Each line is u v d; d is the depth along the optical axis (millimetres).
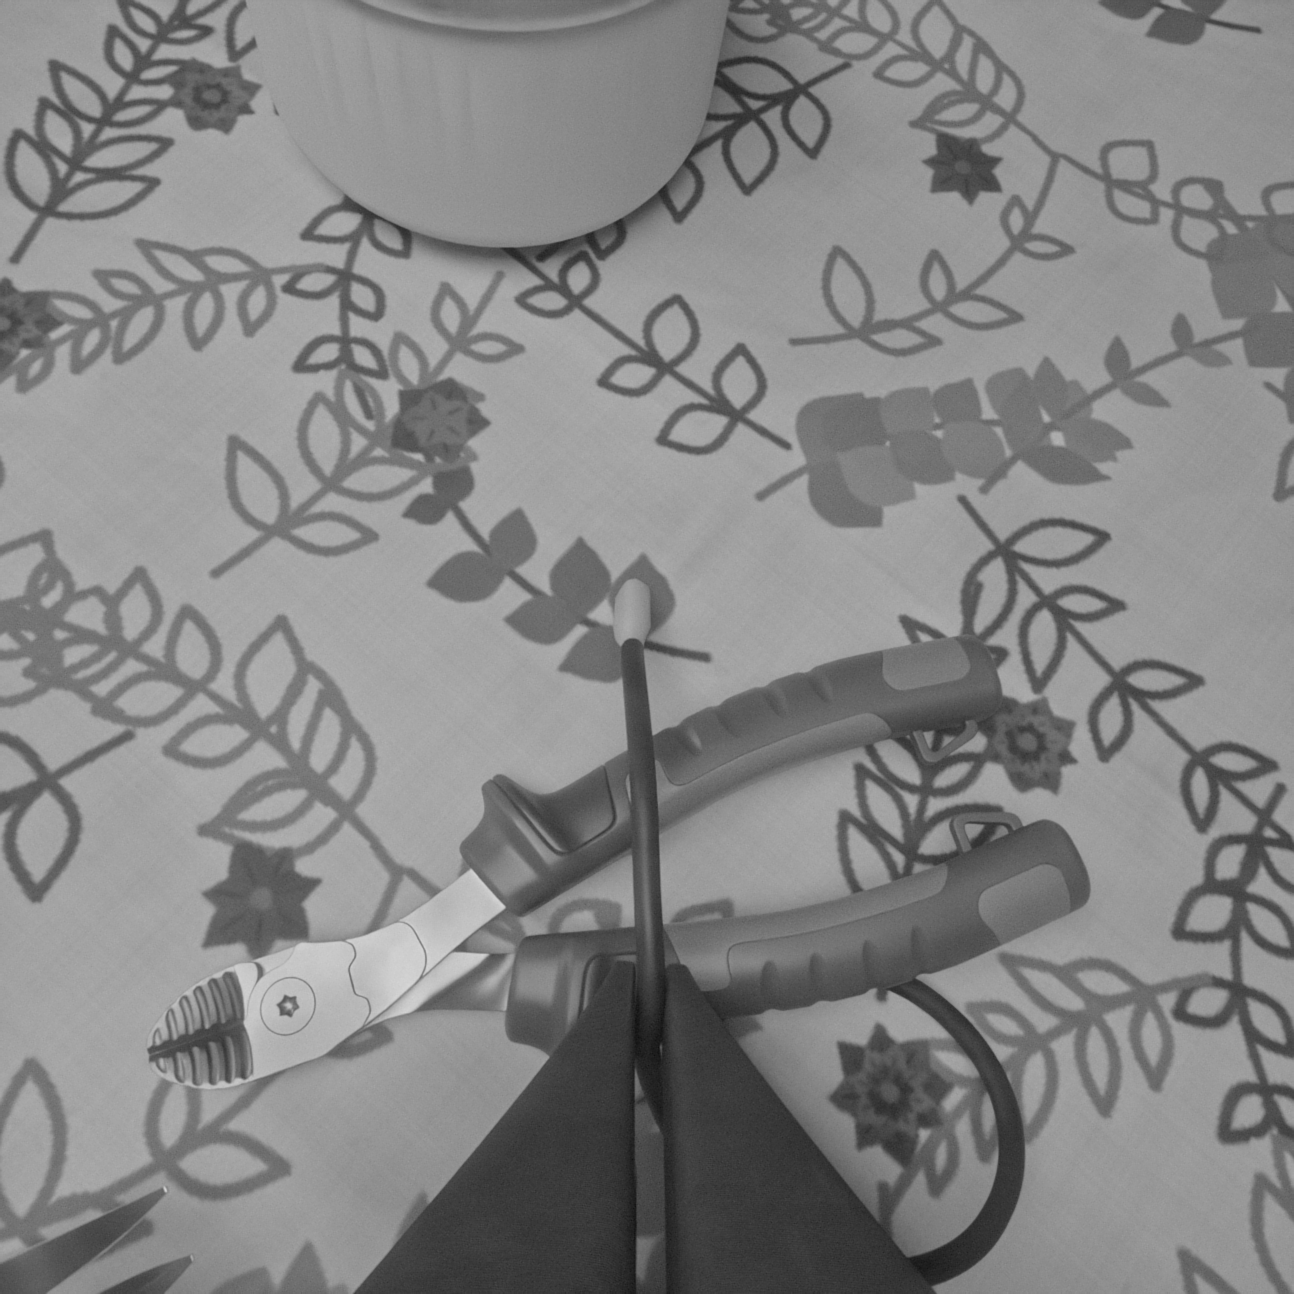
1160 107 370
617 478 305
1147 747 292
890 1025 262
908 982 258
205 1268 233
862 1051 259
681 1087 179
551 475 303
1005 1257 247
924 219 346
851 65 365
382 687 278
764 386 320
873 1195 249
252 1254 234
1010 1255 248
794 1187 158
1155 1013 268
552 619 289
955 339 332
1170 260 349
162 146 328
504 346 316
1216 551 314
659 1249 241
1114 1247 250
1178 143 365
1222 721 296
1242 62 380
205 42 343
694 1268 145
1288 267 352
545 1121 167
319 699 276
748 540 302
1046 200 353
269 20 275
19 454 291
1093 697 295
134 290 311
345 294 317
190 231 319
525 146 278
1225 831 286
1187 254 350
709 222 338
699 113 313
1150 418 328
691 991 206
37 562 281
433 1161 243
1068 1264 248
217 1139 241
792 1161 163
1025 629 301
